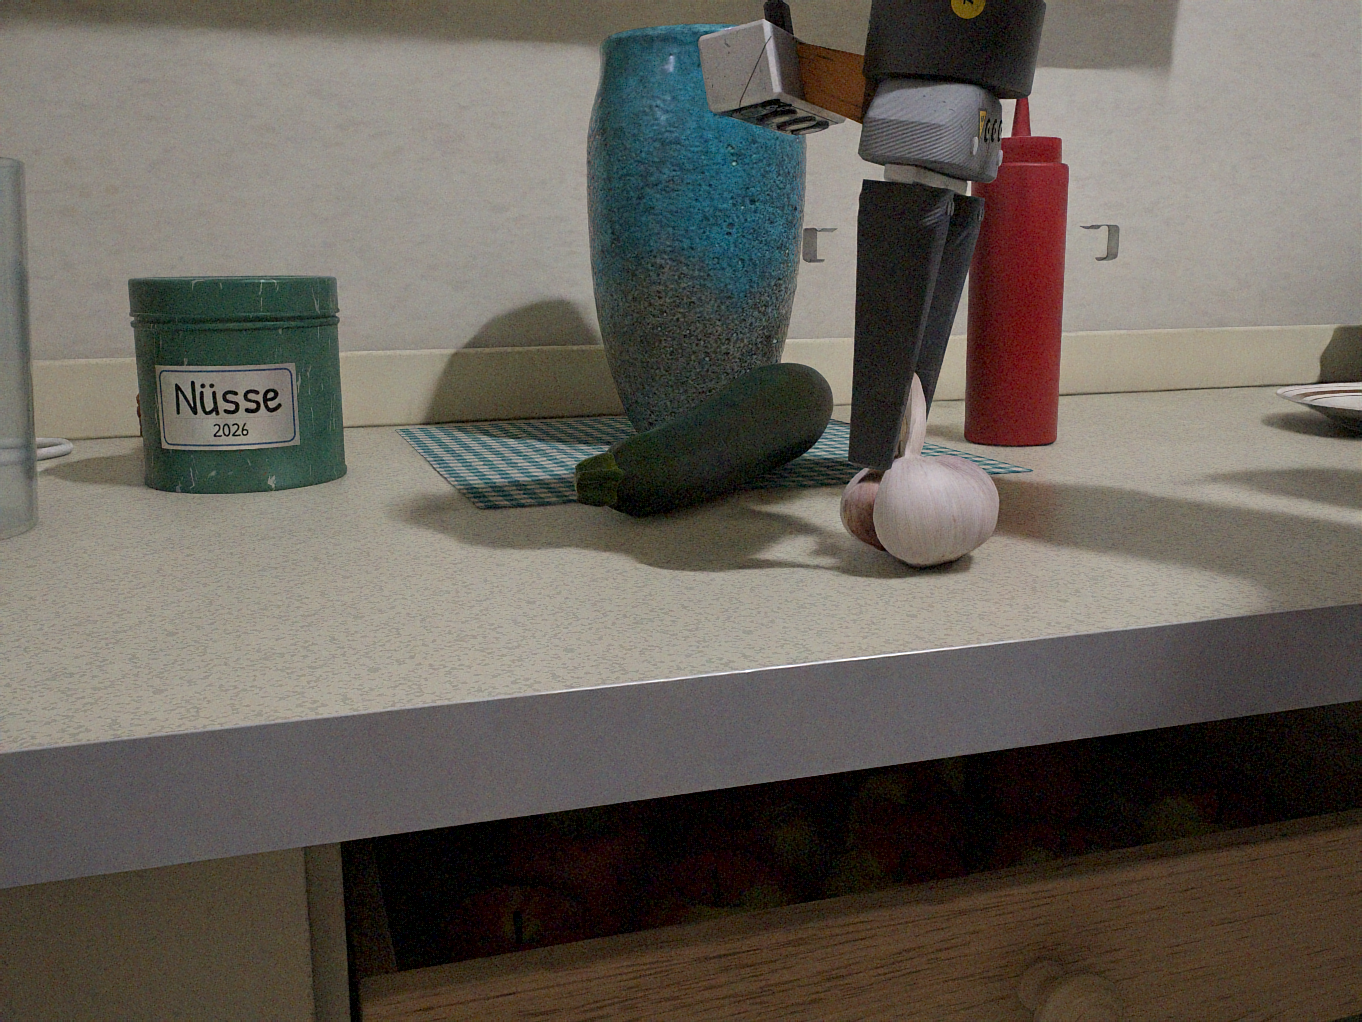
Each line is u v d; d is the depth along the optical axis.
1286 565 0.463
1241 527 0.528
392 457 0.728
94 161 0.796
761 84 0.418
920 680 0.366
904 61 0.417
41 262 0.797
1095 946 0.480
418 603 0.420
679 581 0.446
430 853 0.904
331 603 0.421
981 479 0.453
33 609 0.416
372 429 0.848
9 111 0.777
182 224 0.818
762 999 0.439
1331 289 1.105
